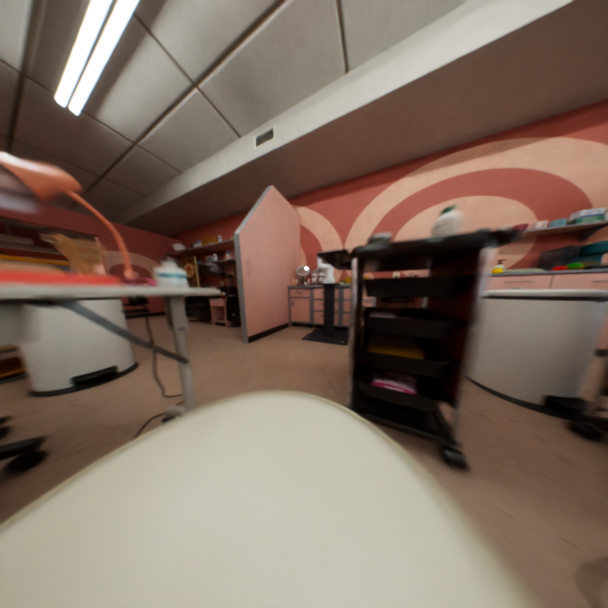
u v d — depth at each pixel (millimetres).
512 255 1455
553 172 1285
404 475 117
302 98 1325
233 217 2834
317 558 79
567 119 1219
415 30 982
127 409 635
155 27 967
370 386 514
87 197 2676
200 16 928
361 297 759
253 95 1303
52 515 97
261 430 153
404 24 960
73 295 171
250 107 1387
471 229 1544
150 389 766
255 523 91
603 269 1021
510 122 1291
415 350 543
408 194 1711
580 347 565
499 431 527
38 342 701
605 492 366
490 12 857
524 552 282
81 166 2022
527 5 805
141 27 968
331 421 166
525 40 869
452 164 1529
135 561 79
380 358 488
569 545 290
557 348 585
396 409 551
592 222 1138
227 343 1456
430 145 1490
